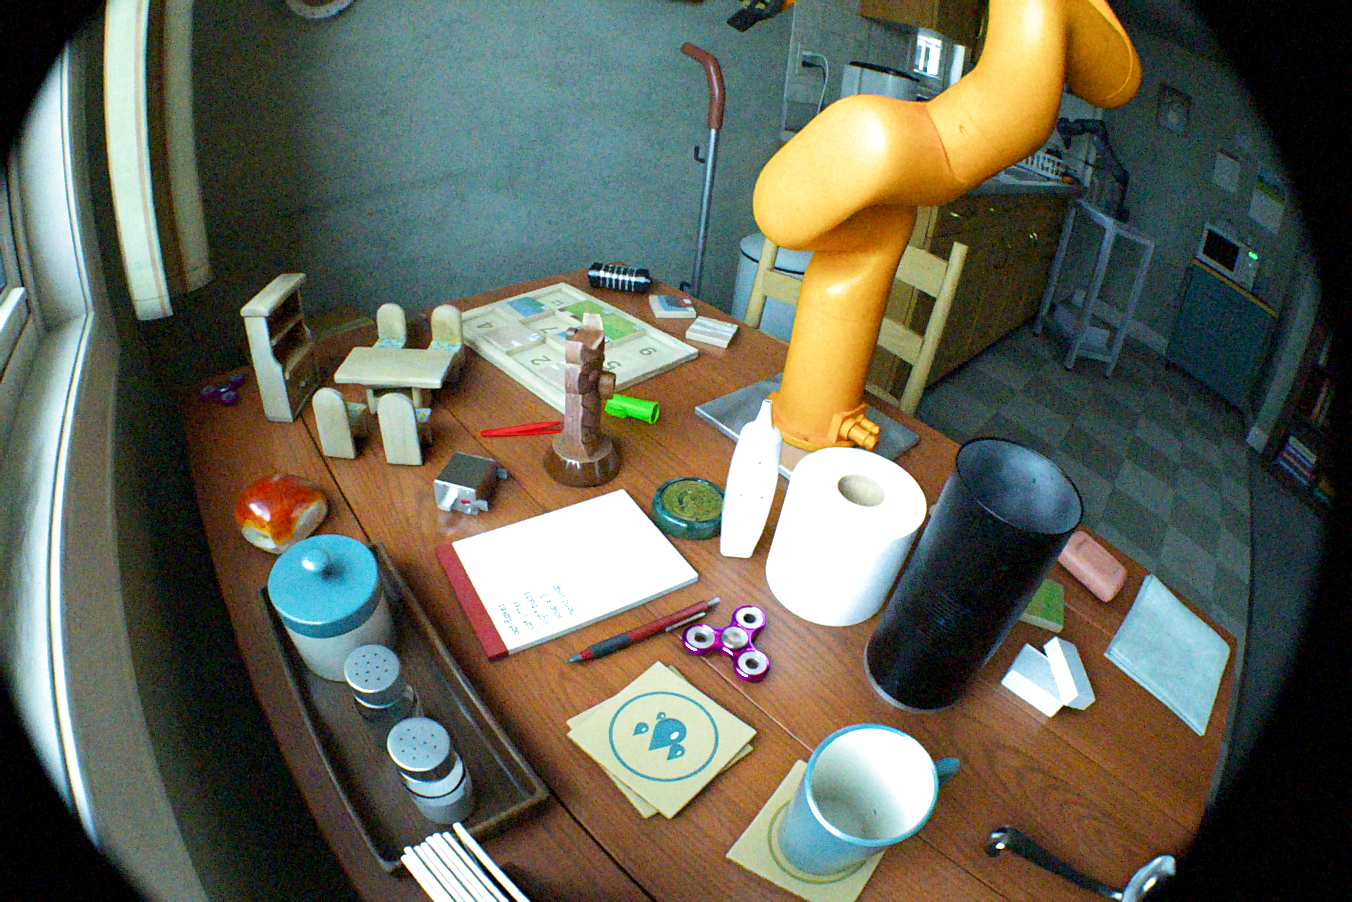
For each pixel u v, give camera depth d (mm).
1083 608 521
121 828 139
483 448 673
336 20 931
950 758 312
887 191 452
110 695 210
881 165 434
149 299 504
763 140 1901
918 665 412
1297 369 2006
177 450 1069
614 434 713
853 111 436
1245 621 1330
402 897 284
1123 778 348
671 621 494
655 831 351
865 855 273
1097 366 2899
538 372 780
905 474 519
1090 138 2773
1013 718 421
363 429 651
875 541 451
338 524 554
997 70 356
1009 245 2112
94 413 388
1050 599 520
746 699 446
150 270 488
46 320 420
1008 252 2126
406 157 1211
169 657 412
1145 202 3044
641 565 545
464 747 383
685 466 677
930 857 325
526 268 1579
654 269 1880
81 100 375
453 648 461
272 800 508
